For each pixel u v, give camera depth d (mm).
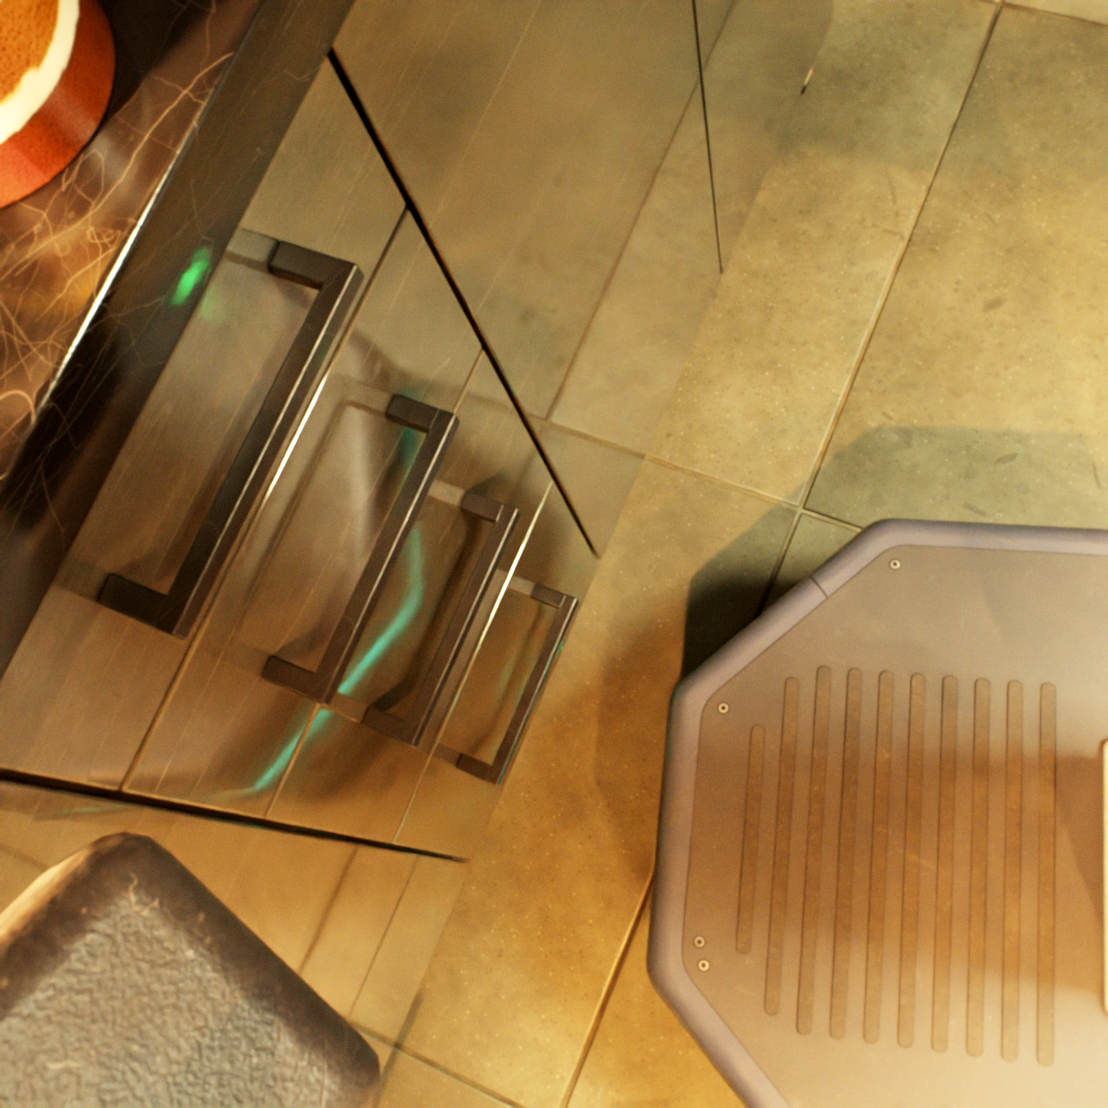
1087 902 828
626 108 762
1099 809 843
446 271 612
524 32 595
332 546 594
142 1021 64
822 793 875
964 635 890
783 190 1293
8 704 410
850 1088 821
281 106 377
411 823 856
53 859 466
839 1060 827
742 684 907
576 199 736
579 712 1175
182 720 519
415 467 586
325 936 774
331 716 663
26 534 337
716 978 854
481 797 1003
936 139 1280
